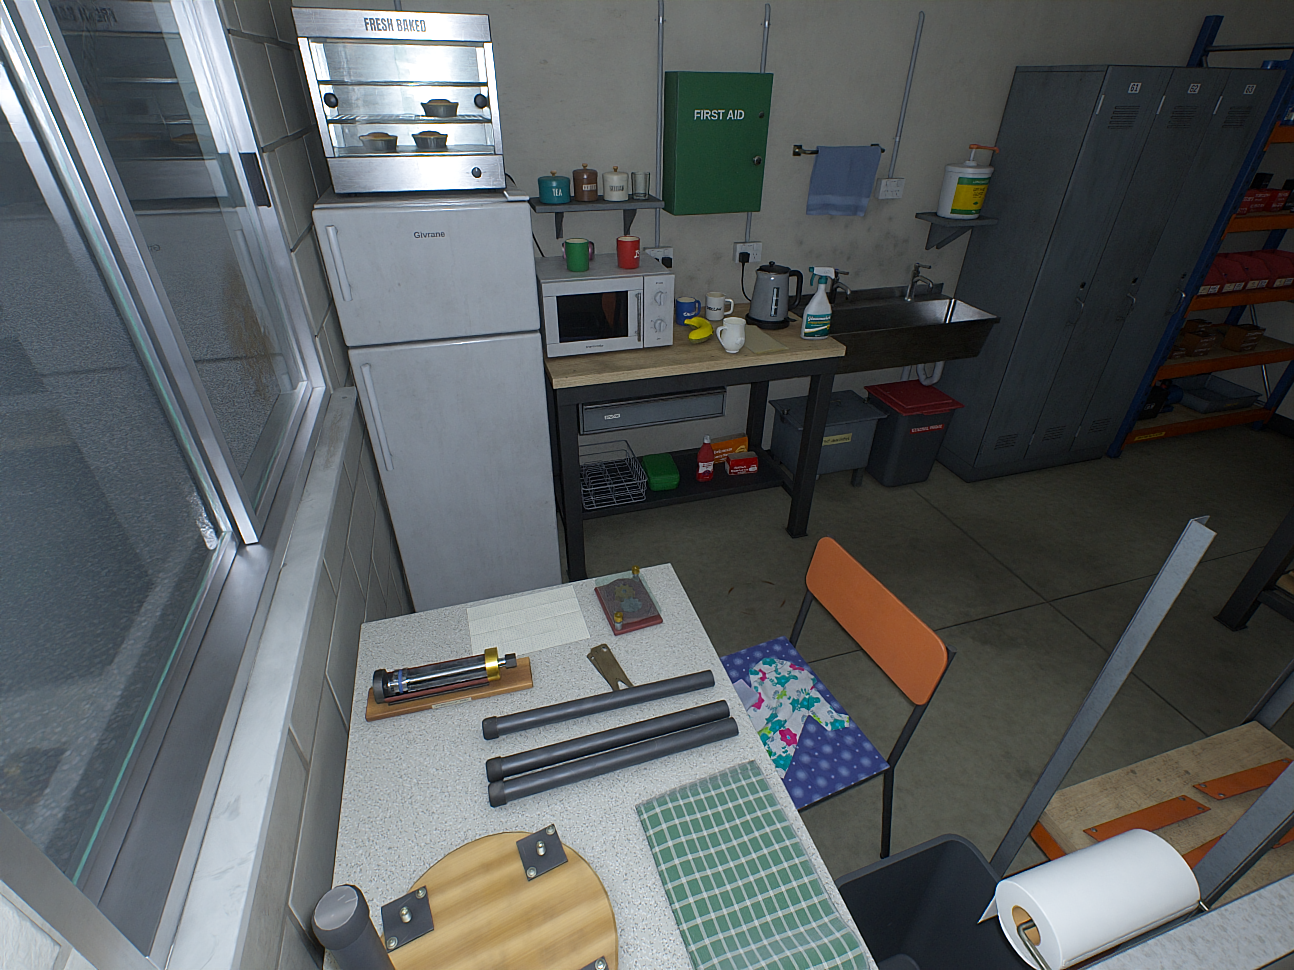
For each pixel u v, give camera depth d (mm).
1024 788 1808
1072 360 2930
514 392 1966
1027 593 2504
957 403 2967
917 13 2378
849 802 1767
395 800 1005
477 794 1015
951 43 2473
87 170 716
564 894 870
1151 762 1347
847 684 2114
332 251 1565
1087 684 2126
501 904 859
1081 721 1131
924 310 2972
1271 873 1159
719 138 2255
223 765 720
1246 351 3388
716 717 1121
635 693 1150
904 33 2401
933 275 3014
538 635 1306
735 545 2741
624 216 2425
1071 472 3293
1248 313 3758
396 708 1133
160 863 600
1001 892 793
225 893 608
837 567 1492
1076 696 2083
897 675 1342
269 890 776
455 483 2069
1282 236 3504
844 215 2715
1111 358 3003
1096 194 2485
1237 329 3356
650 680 1212
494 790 984
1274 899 662
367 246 1634
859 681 2125
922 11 2379
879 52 2409
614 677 1212
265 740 749
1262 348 3430
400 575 2192
